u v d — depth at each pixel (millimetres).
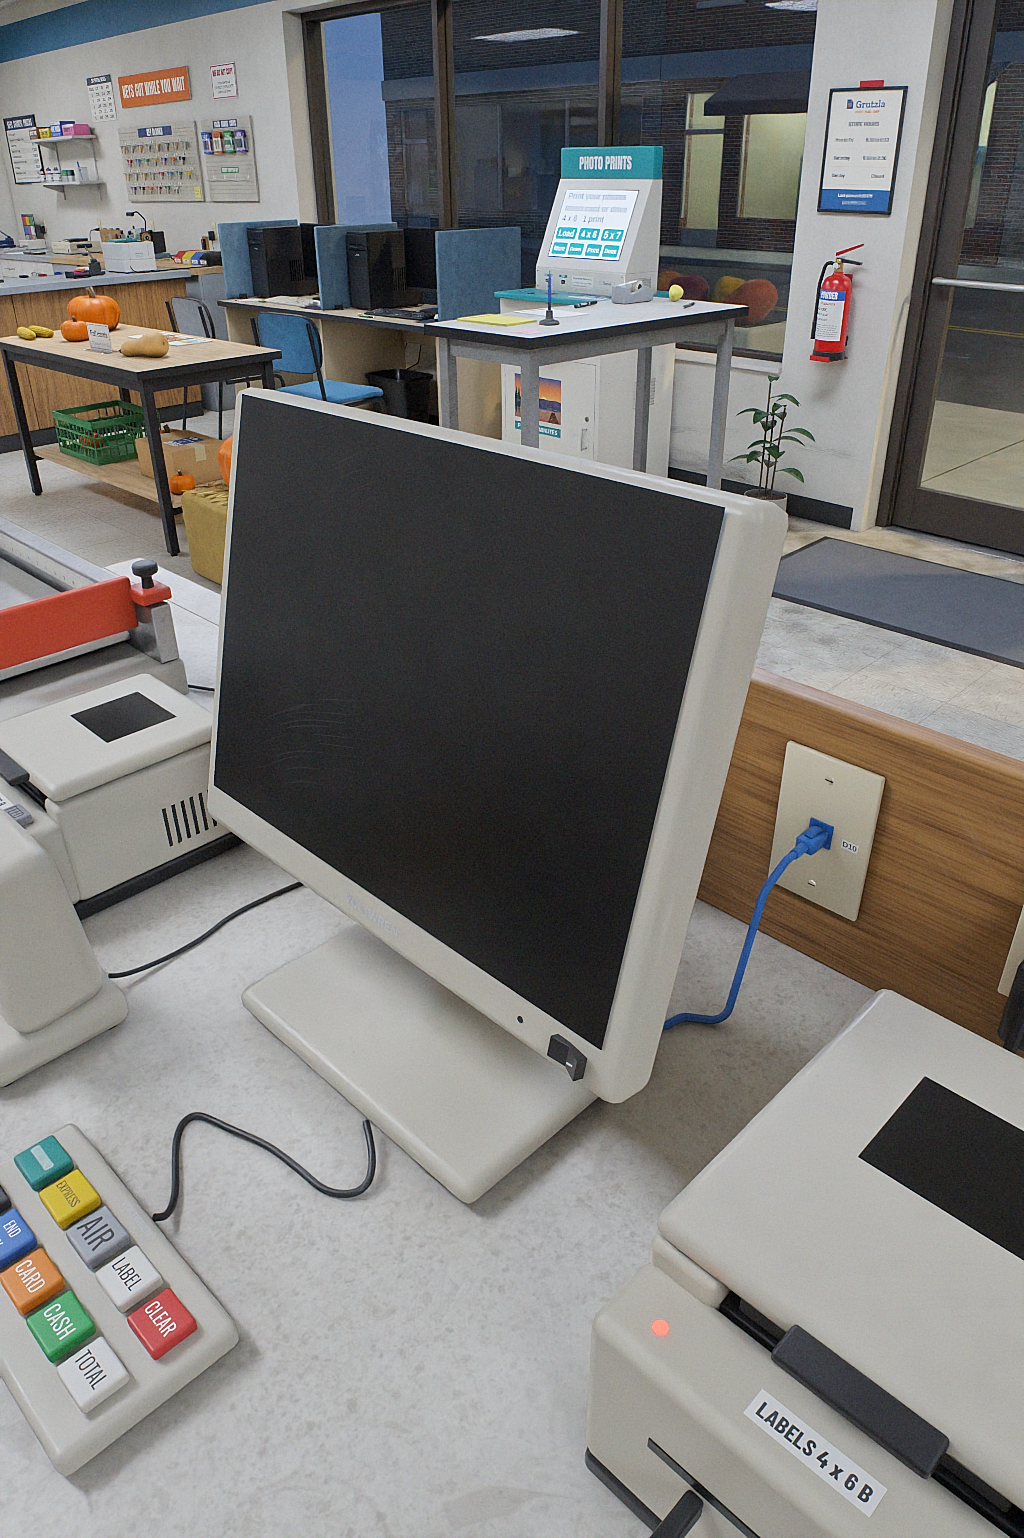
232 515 630
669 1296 394
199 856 839
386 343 6012
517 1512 434
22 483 5385
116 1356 467
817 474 4605
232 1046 675
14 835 616
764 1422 352
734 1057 664
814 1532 330
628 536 429
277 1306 518
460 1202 572
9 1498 436
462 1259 541
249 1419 468
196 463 4443
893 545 4401
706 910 796
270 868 846
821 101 3981
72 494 5181
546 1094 611
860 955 712
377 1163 595
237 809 674
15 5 7954
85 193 8222
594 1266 537
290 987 692
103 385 6255
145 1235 531
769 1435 348
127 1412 454
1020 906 611
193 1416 469
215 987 723
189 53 6631
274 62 6094
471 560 493
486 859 516
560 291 4707
